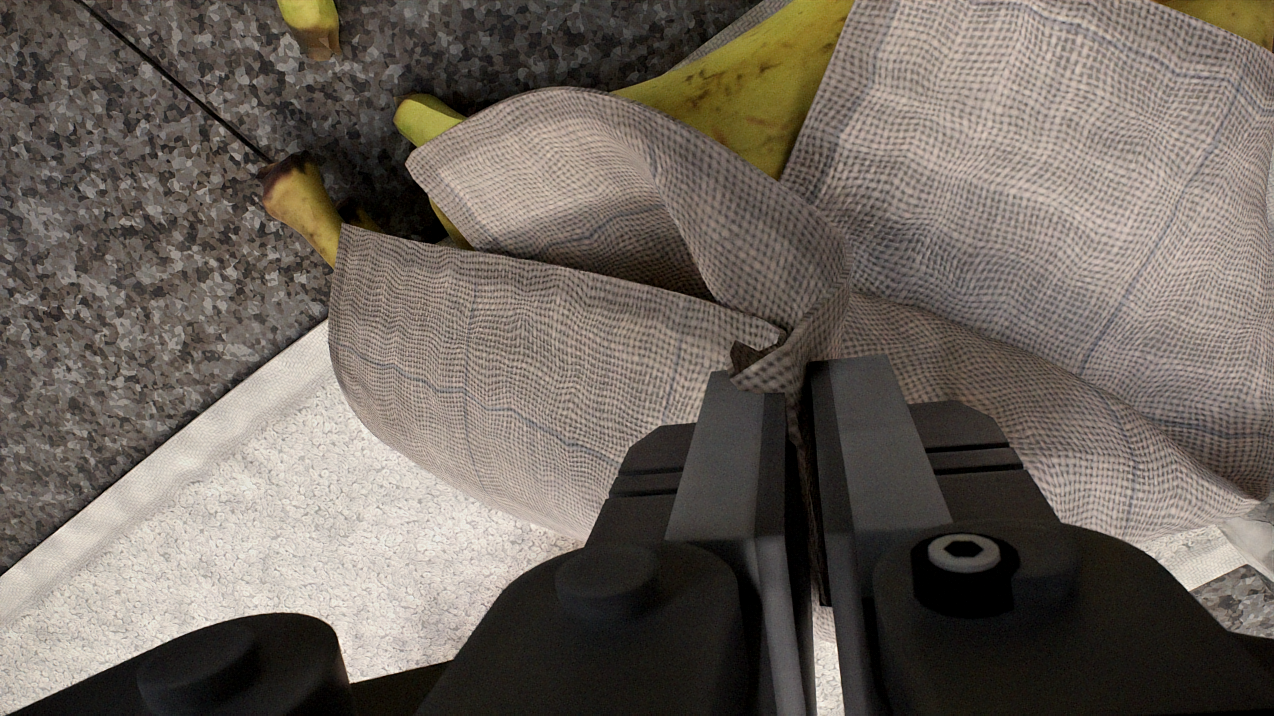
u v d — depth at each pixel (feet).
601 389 0.375
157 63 0.632
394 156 0.647
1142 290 0.398
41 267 0.711
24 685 0.920
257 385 0.732
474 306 0.453
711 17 0.587
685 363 0.336
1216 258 0.405
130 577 0.840
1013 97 0.371
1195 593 0.766
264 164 0.657
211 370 0.743
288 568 0.819
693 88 0.415
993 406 0.337
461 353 0.463
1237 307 0.421
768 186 0.292
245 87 0.633
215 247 0.691
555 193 0.410
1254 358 0.427
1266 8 0.396
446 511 0.775
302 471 0.768
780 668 0.165
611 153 0.365
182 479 0.782
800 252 0.295
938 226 0.390
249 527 0.801
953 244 0.391
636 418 0.356
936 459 0.211
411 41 0.609
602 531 0.201
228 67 0.627
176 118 0.647
